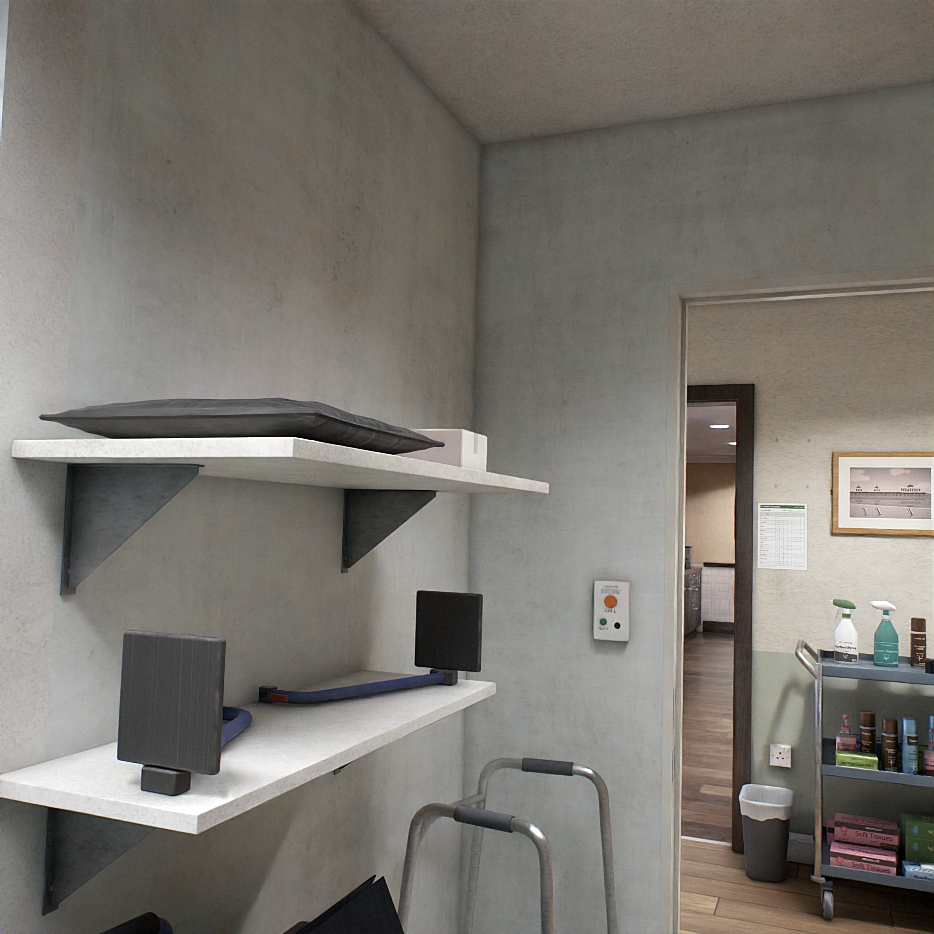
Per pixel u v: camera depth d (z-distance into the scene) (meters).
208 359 1.440
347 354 1.852
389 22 1.937
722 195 2.290
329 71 1.782
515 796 2.385
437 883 2.284
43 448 1.074
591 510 2.361
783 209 2.232
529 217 2.482
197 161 1.414
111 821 1.121
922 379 3.915
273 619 1.610
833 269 2.179
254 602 1.557
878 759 3.622
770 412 4.141
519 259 2.485
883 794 3.862
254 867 1.559
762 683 4.074
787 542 4.072
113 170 1.249
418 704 1.568
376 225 1.968
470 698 1.678
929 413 3.896
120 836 1.114
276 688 1.553
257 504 1.564
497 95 2.253
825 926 3.317
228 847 1.492
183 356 1.385
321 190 1.756
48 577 1.148
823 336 4.078
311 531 1.726
